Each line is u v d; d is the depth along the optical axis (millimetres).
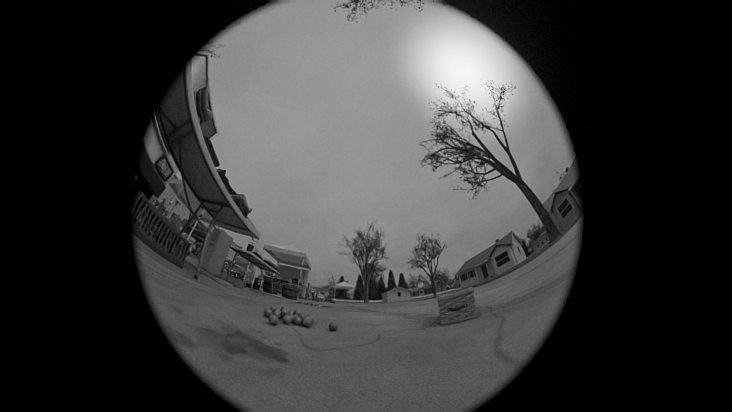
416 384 76
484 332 153
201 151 348
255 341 169
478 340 133
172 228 240
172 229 239
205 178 534
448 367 92
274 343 207
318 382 93
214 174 512
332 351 254
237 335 147
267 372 75
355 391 78
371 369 155
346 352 256
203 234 2258
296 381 80
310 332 424
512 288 403
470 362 71
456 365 86
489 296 611
